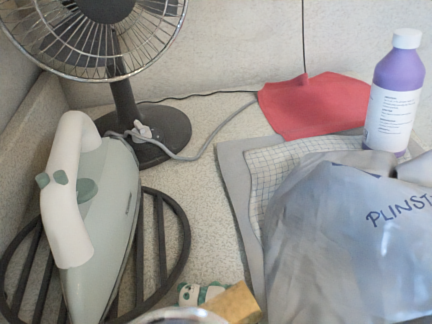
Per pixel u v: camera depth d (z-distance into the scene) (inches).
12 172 21.27
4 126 23.51
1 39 24.72
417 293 13.30
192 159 24.45
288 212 17.35
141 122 26.12
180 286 16.31
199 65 31.79
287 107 28.64
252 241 18.09
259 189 20.85
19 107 25.31
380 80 19.47
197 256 18.39
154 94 32.88
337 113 27.39
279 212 17.95
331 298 14.64
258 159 23.01
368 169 17.15
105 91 32.23
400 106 19.55
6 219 19.98
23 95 26.65
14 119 23.98
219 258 18.16
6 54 25.09
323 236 15.99
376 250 14.42
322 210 15.98
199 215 20.60
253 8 29.56
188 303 15.27
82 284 14.68
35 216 21.83
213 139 26.38
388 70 19.03
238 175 22.06
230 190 21.38
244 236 18.56
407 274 13.61
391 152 19.58
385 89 19.41
